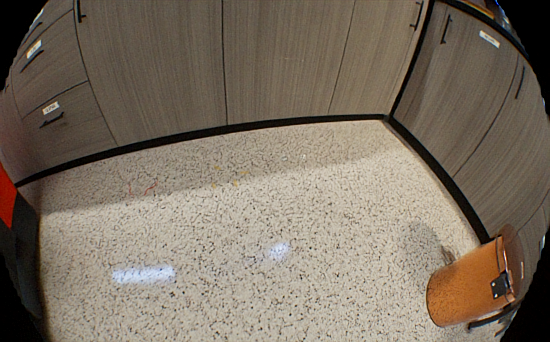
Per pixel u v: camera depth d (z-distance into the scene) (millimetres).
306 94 759
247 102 711
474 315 210
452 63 519
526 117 212
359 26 563
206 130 834
